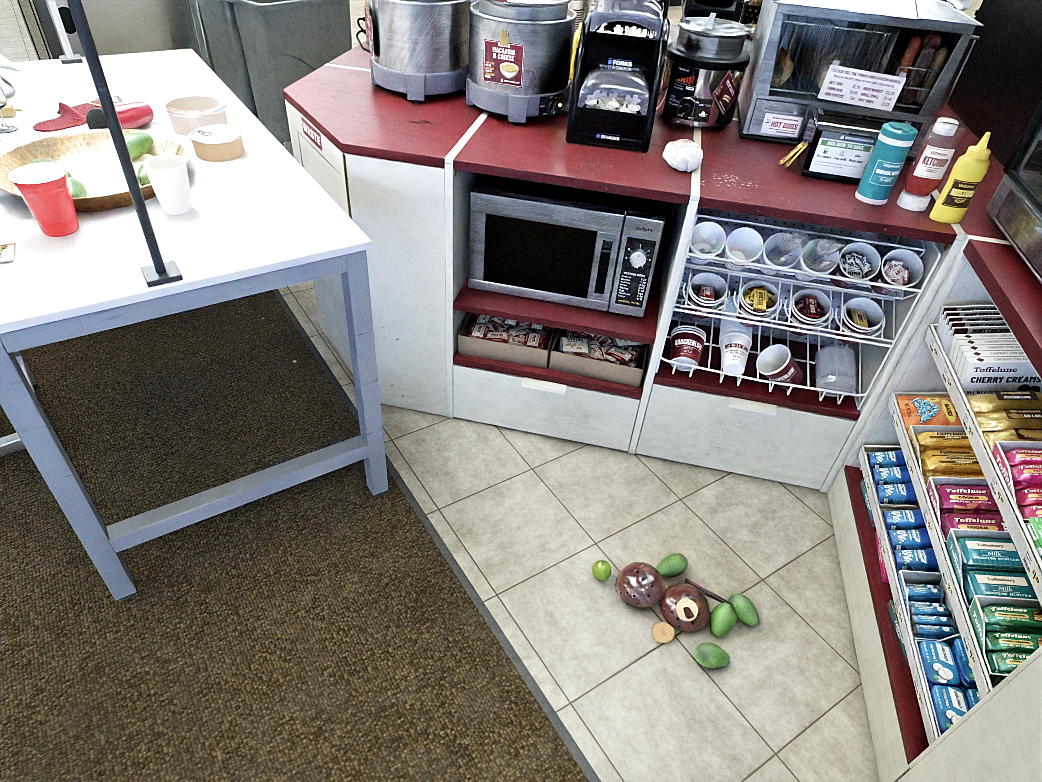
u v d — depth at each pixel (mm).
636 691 1524
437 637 1586
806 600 1736
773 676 1572
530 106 1803
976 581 1259
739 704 1516
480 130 1786
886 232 1506
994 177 1759
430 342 1997
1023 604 1193
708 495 1993
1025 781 993
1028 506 1169
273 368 2303
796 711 1512
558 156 1680
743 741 1454
